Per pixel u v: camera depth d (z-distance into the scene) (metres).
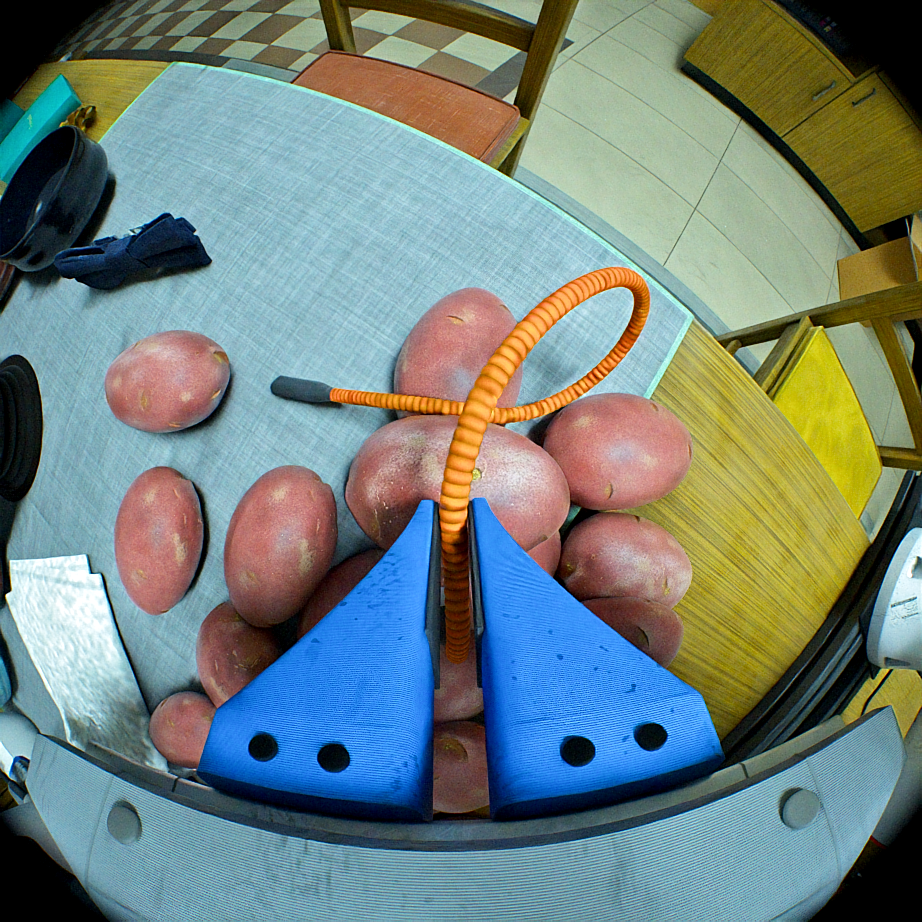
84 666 0.222
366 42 0.894
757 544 0.268
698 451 0.259
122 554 0.186
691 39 0.940
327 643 0.066
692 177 0.993
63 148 0.159
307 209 0.232
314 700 0.054
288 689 0.056
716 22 0.592
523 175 0.964
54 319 0.221
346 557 0.250
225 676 0.187
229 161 0.224
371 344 0.242
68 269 0.170
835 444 0.559
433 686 0.075
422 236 0.238
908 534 0.233
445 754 0.172
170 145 0.217
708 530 0.264
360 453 0.177
